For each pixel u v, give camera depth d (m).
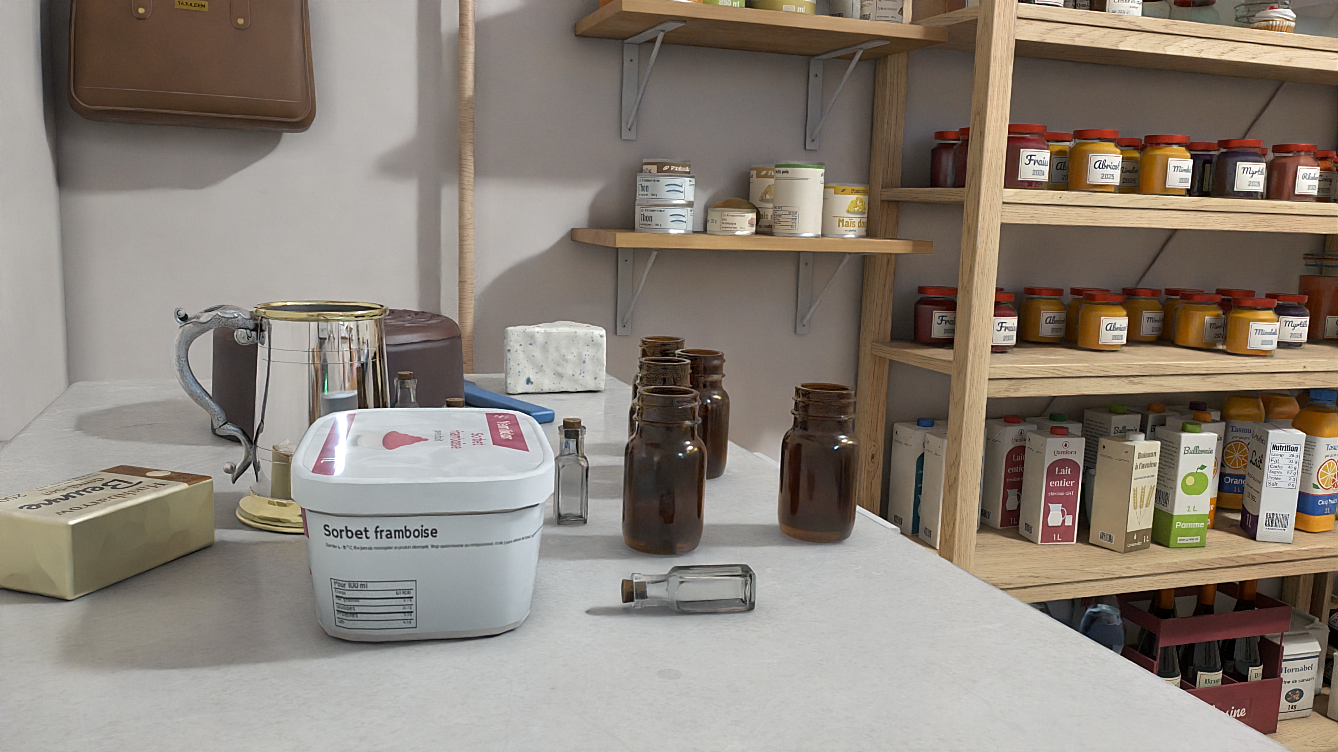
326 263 1.612
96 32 1.375
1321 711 2.166
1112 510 1.856
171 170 1.525
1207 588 2.012
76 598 0.531
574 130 1.703
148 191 1.520
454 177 1.654
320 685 0.446
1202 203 1.719
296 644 0.486
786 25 1.525
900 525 1.925
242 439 0.666
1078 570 1.752
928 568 0.620
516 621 0.507
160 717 0.414
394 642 0.491
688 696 0.447
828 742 0.412
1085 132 1.700
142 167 1.513
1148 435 2.045
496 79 1.652
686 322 1.815
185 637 0.489
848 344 1.922
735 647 0.499
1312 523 2.000
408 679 0.454
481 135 1.657
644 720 0.425
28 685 0.437
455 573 0.484
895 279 1.932
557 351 1.141
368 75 1.591
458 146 1.649
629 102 1.718
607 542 0.648
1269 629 2.018
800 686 0.460
